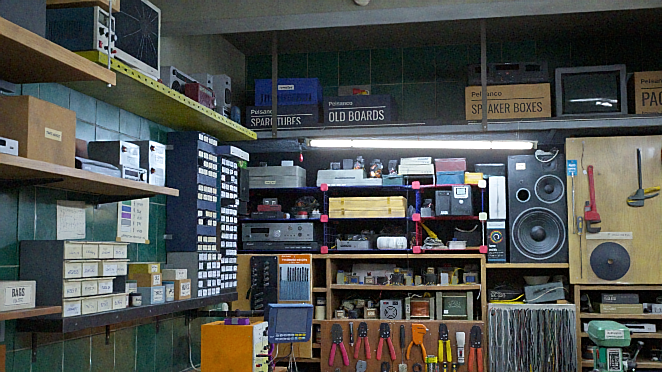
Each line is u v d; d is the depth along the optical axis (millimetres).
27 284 2321
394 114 4523
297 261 4470
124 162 2790
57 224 2769
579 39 4645
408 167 4475
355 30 4478
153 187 2894
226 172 4114
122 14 2790
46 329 2491
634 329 4144
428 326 4303
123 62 2822
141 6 2947
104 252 2774
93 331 3013
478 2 3211
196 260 3684
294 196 4894
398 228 4640
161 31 3604
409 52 4833
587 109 4148
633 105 4167
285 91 4505
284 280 4476
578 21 4319
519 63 4279
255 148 4785
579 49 4641
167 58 3785
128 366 3301
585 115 4138
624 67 4114
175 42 3888
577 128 4052
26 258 2535
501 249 4291
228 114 4118
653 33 4560
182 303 3460
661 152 4133
